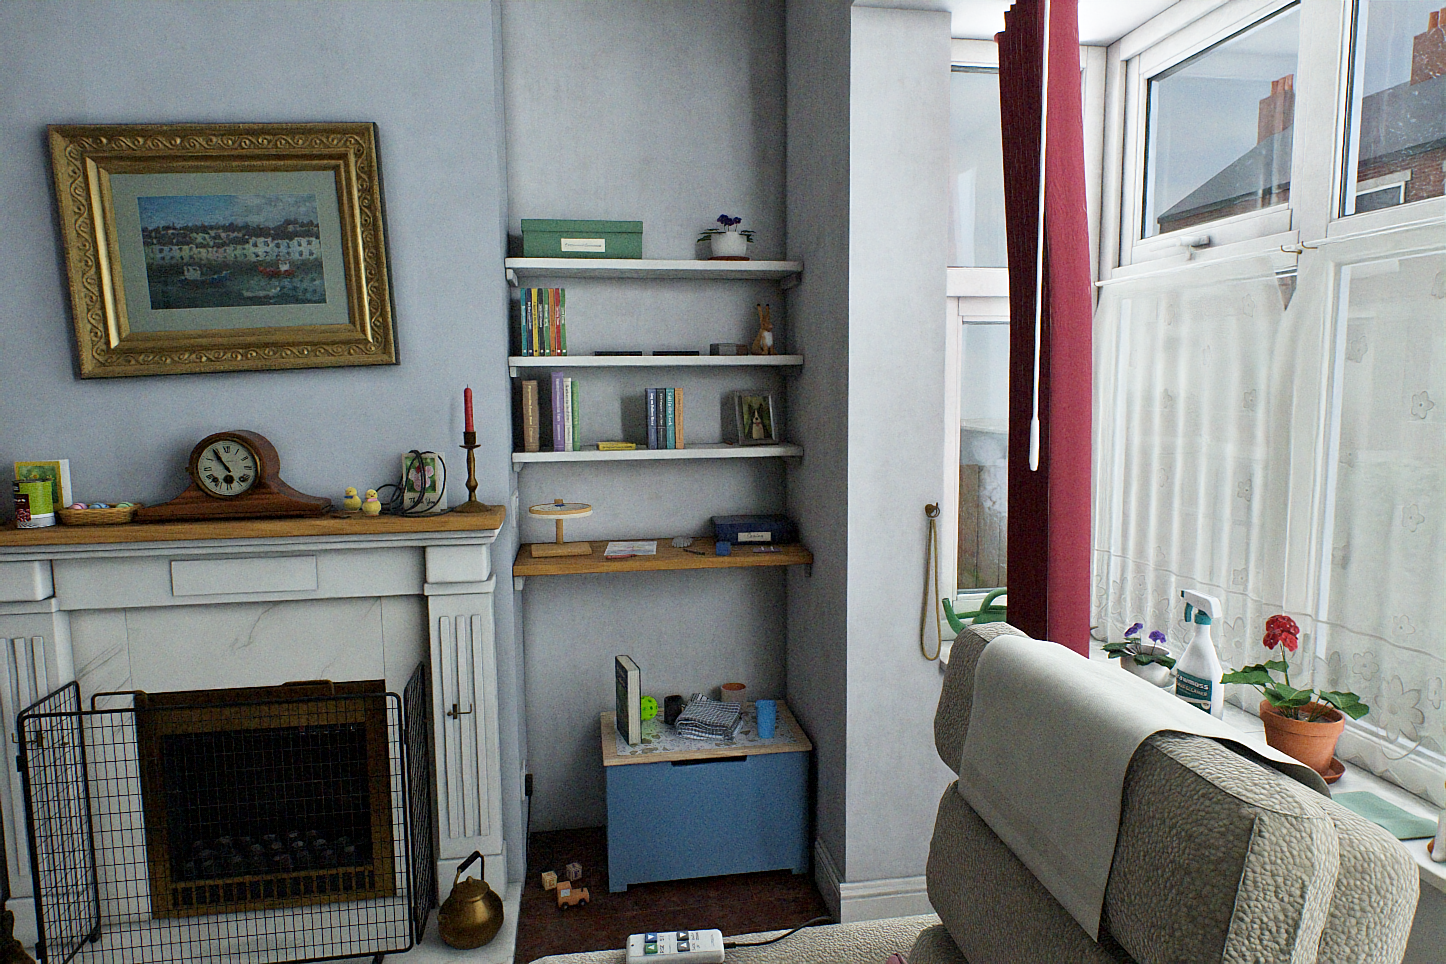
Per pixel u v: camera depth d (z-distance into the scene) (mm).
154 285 2236
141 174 2204
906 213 2204
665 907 2505
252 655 2363
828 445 2424
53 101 2170
